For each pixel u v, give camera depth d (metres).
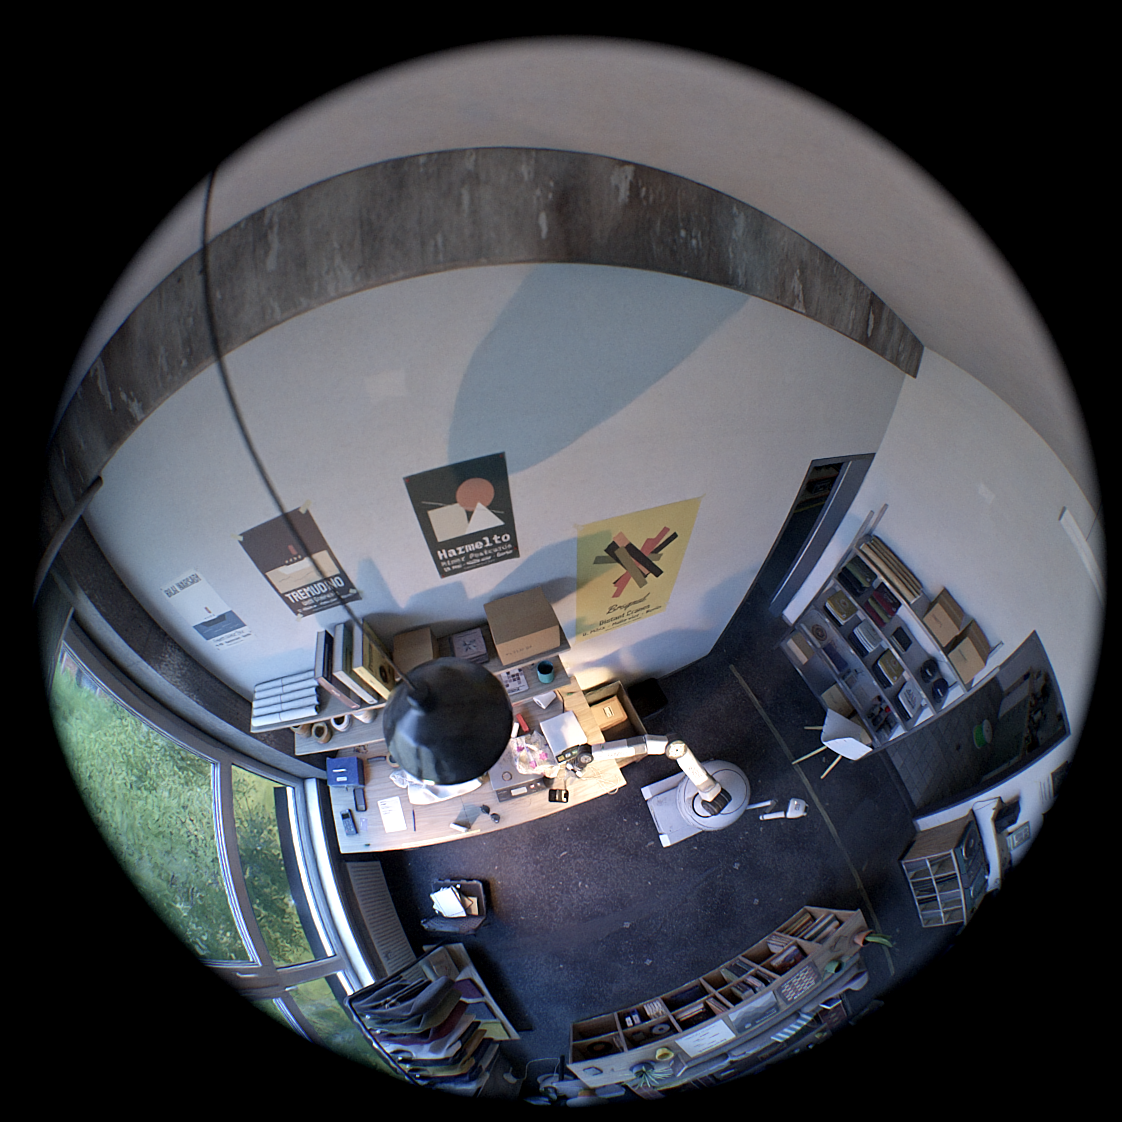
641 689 2.726
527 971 1.133
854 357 1.024
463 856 1.859
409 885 1.599
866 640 2.019
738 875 1.637
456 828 1.366
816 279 0.602
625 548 1.389
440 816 1.437
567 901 1.629
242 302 0.254
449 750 0.655
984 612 1.022
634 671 2.517
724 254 0.529
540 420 0.856
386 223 0.300
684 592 1.894
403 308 0.512
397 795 1.491
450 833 1.372
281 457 0.601
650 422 0.987
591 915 1.536
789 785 2.121
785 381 1.029
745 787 1.638
